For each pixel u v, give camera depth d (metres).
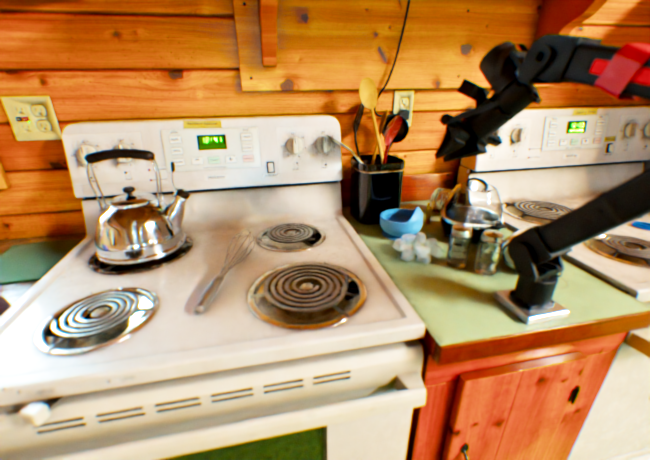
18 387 0.466
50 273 0.751
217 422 0.558
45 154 0.951
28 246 0.960
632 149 1.217
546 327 0.584
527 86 0.557
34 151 0.943
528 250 0.573
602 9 1.108
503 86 0.570
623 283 0.687
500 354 0.582
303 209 1.053
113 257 0.759
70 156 0.869
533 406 0.688
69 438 0.501
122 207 0.760
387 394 0.554
